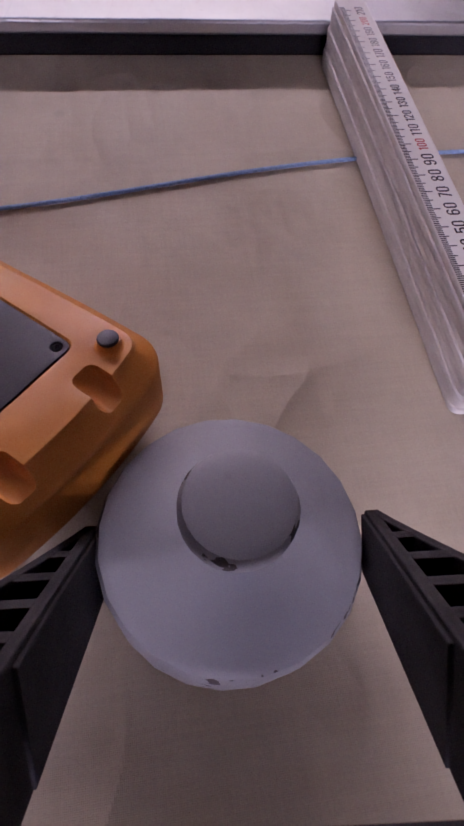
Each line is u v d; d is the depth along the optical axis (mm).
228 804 144
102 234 242
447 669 96
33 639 105
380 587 141
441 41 326
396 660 164
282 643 139
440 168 226
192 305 226
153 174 264
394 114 243
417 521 186
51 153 266
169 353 213
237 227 250
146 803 143
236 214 254
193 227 248
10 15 284
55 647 116
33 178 256
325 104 303
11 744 94
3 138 269
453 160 286
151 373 164
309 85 311
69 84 295
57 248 236
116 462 166
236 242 245
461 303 194
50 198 251
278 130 288
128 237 242
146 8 297
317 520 156
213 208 255
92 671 157
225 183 264
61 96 289
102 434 152
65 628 123
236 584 145
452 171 281
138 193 256
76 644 130
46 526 151
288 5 310
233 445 165
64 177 258
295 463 164
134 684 156
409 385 214
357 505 187
